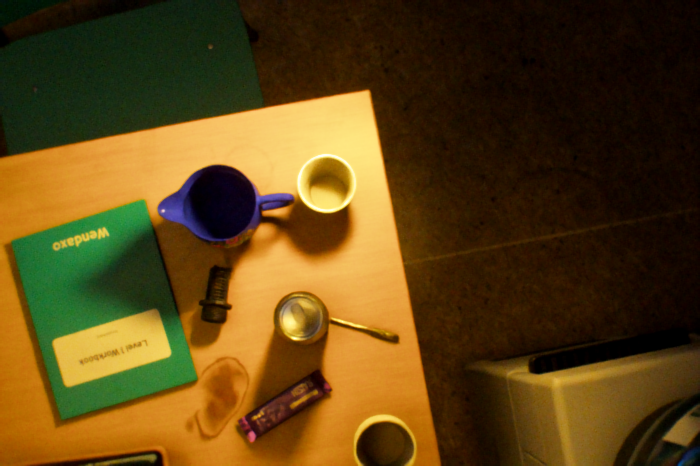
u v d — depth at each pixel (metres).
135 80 1.680
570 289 2.096
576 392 1.142
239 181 1.341
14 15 1.557
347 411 1.335
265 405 1.322
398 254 1.359
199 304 1.323
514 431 1.497
